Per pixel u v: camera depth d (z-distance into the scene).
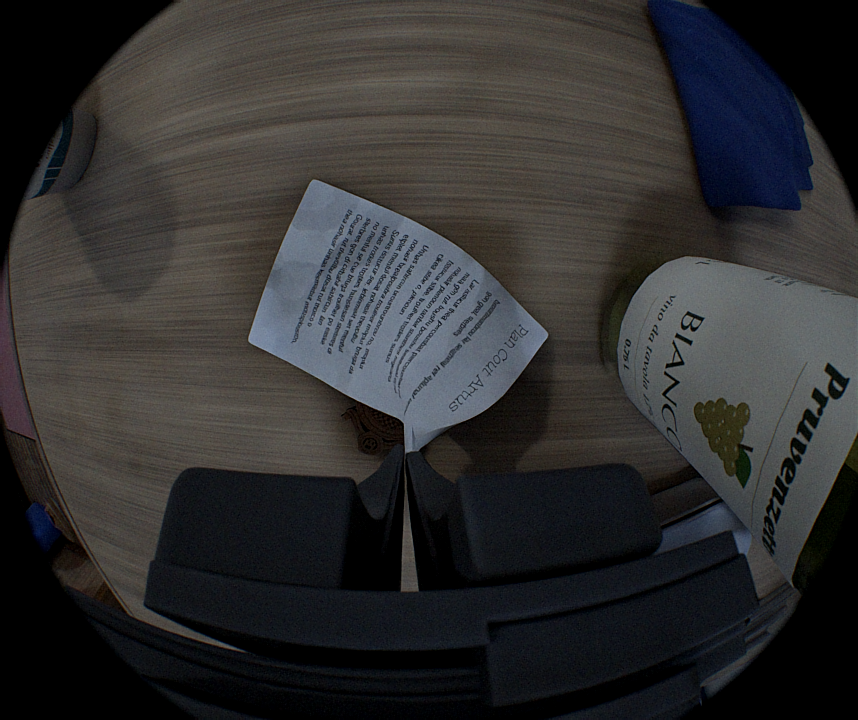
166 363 0.176
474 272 0.163
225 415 0.184
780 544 0.054
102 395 0.181
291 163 0.150
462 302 0.160
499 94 0.143
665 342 0.115
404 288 0.164
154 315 0.168
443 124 0.147
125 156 0.142
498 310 0.163
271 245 0.161
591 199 0.156
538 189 0.156
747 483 0.070
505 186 0.155
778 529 0.055
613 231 0.160
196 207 0.154
